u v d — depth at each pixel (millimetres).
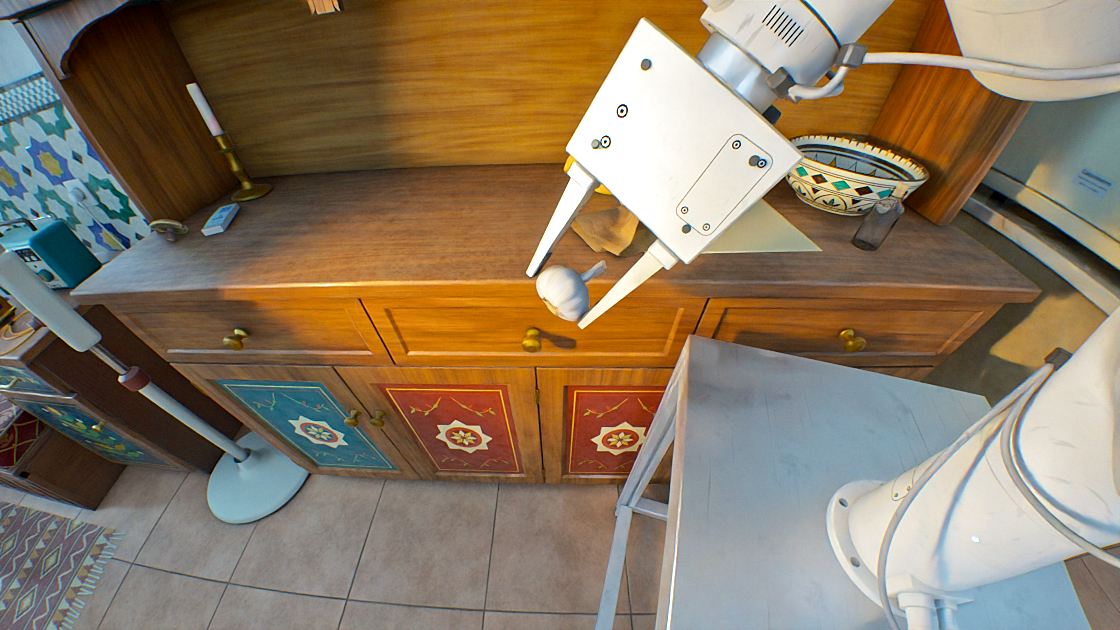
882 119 633
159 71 540
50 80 379
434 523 1028
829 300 469
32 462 834
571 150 237
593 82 637
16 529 922
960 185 493
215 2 525
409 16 562
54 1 306
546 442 817
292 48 590
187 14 533
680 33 573
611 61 610
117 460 1057
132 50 484
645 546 969
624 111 207
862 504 279
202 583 888
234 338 528
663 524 1010
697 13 549
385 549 975
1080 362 141
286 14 550
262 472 1089
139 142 524
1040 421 152
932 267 446
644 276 267
